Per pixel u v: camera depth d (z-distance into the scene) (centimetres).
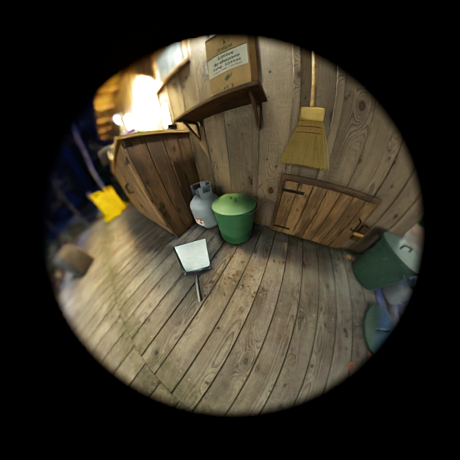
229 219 59.9
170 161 60.5
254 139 48.8
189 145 68.5
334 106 17.7
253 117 39.5
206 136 60.1
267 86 24.7
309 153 36.3
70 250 38.8
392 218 24.6
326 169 39.8
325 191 44.5
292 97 24.4
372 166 22.6
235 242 79.1
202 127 55.0
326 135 29.1
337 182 40.1
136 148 36.9
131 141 32.6
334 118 21.4
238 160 64.4
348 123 19.2
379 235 32.0
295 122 32.4
